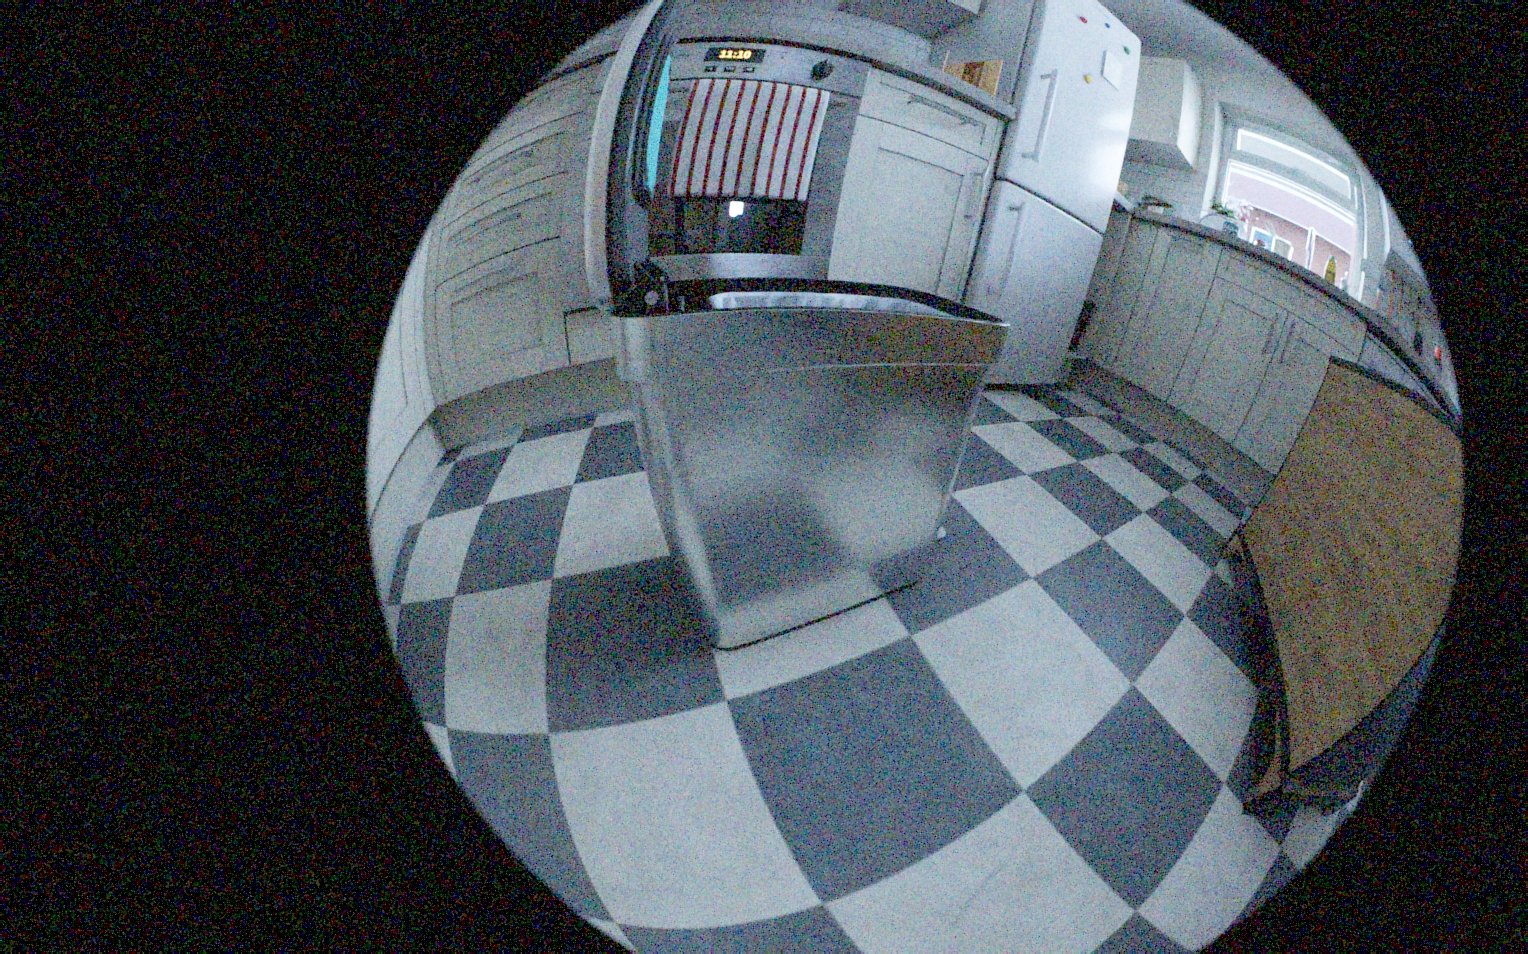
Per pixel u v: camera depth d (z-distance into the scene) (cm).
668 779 21.2
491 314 33.4
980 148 69.9
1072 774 29.2
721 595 29.4
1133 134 109.7
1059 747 32.0
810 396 24.0
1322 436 40.5
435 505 27.2
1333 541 31.0
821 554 34.2
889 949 12.1
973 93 55.0
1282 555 44.8
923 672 38.3
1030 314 109.1
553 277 40.2
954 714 34.5
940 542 57.1
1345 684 16.7
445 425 35.4
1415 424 13.2
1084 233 98.7
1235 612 53.5
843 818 23.4
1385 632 13.0
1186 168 112.6
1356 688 14.2
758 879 16.1
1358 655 16.7
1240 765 26.8
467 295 25.6
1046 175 78.5
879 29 61.9
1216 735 31.9
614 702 25.0
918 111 57.7
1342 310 52.8
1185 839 19.8
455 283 20.9
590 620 31.0
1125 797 26.3
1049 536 63.7
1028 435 99.8
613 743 21.5
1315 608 30.2
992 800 26.7
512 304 36.5
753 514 26.8
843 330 21.8
